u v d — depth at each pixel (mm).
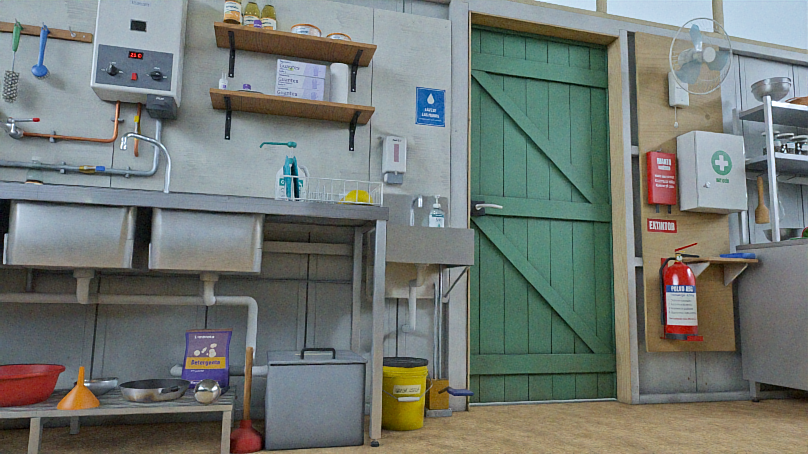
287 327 2517
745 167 3248
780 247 2914
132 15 2281
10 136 2217
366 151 2650
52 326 2263
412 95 2749
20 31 2286
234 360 2439
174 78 2298
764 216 3150
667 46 3219
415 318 2686
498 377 2844
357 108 2443
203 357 2178
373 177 2645
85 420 2213
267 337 2488
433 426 2323
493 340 2860
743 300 3118
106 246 1848
